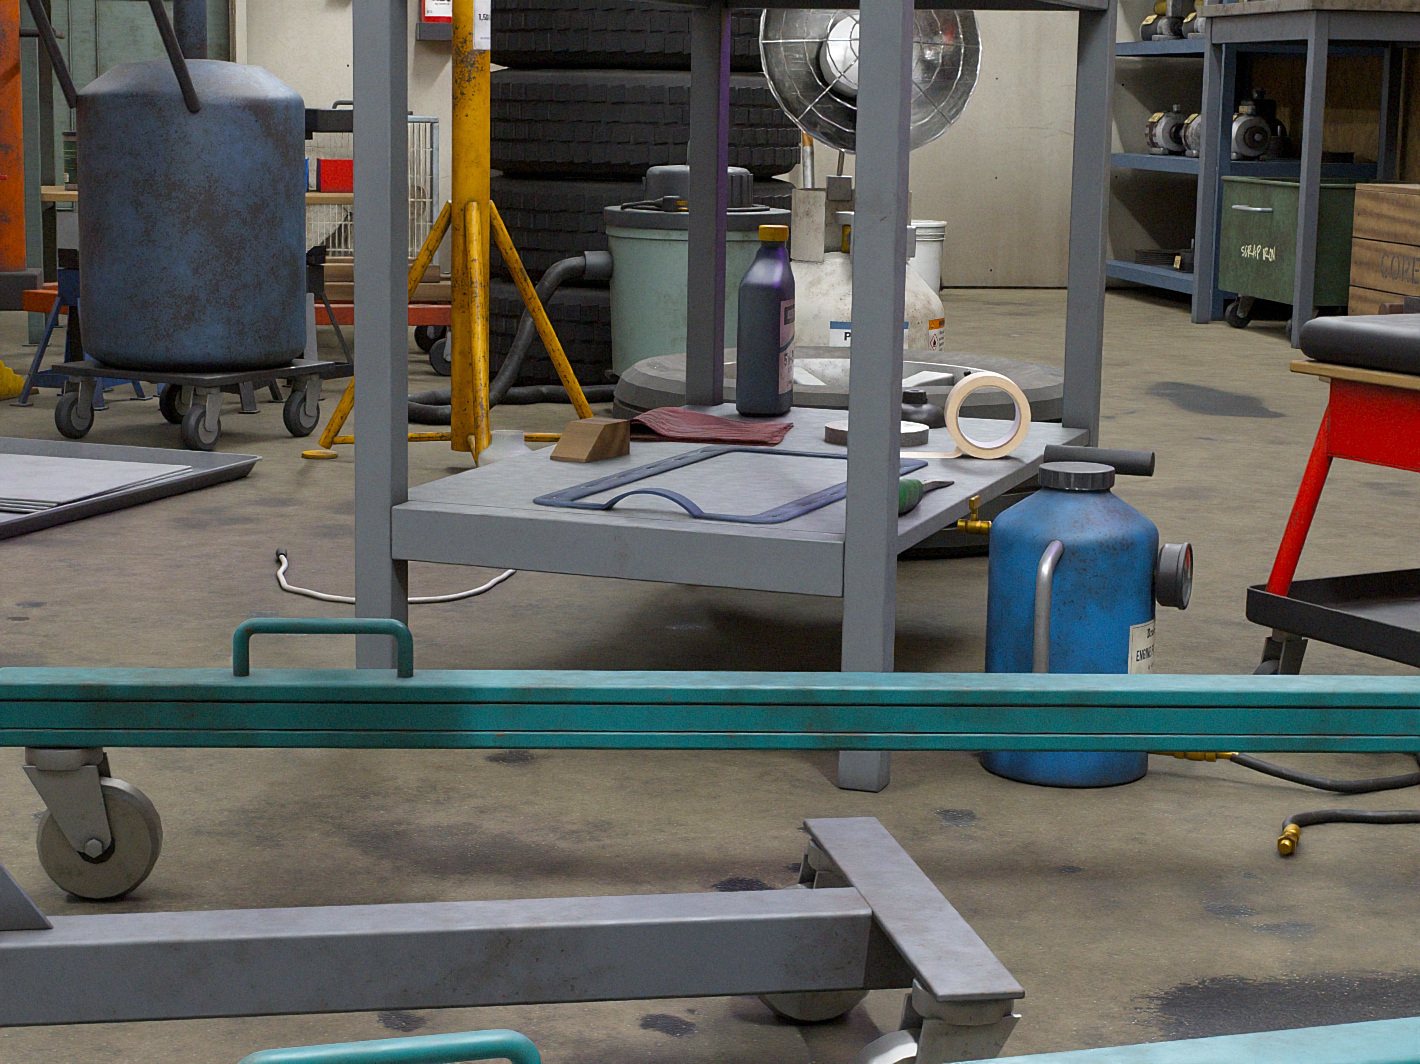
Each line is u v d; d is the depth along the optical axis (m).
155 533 3.479
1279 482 4.145
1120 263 8.095
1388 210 6.133
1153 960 1.821
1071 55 8.184
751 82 5.119
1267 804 2.233
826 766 2.332
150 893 1.930
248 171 4.230
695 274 3.155
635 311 4.668
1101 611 2.246
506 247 4.111
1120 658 2.260
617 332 4.727
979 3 3.000
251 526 3.548
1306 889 1.993
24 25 5.806
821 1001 1.675
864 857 1.621
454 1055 1.059
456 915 1.495
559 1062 1.609
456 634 2.869
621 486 2.507
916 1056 1.397
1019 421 2.739
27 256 5.891
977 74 4.029
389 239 2.325
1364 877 2.027
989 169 8.200
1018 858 2.060
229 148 4.206
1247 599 2.533
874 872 1.590
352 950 1.467
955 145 8.168
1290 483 4.136
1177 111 7.892
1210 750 1.920
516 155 5.131
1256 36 6.670
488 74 4.023
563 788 2.242
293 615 2.955
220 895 1.928
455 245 4.057
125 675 1.887
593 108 5.030
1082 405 3.016
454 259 4.063
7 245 5.455
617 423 2.709
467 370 4.080
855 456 2.204
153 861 1.903
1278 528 3.693
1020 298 7.908
